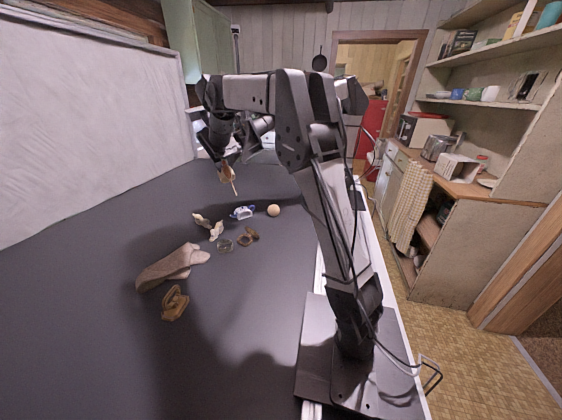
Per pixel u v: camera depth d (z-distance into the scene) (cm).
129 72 95.4
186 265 58.1
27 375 35.9
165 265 56.0
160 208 86.7
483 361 121.7
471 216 115.4
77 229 72.5
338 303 31.6
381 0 226.4
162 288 52.3
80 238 68.3
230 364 38.3
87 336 41.8
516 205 107.9
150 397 33.9
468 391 109.1
